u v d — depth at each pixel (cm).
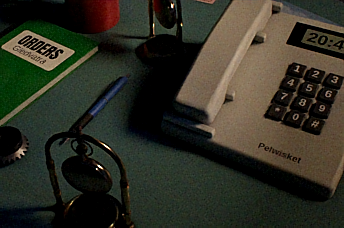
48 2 83.5
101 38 73.1
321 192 46.4
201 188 50.3
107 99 61.7
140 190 51.4
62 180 54.1
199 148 54.4
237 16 56.1
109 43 71.9
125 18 76.2
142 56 68.0
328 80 51.3
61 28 74.3
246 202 48.2
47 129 60.5
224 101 54.5
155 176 52.5
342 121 48.7
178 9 59.8
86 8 71.6
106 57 69.5
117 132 58.2
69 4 73.0
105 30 74.3
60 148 57.8
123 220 48.7
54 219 50.4
